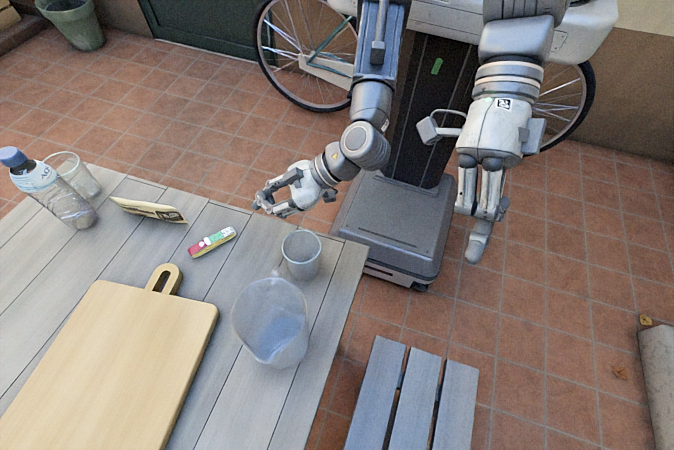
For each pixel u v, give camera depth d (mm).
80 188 796
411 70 1042
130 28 2409
